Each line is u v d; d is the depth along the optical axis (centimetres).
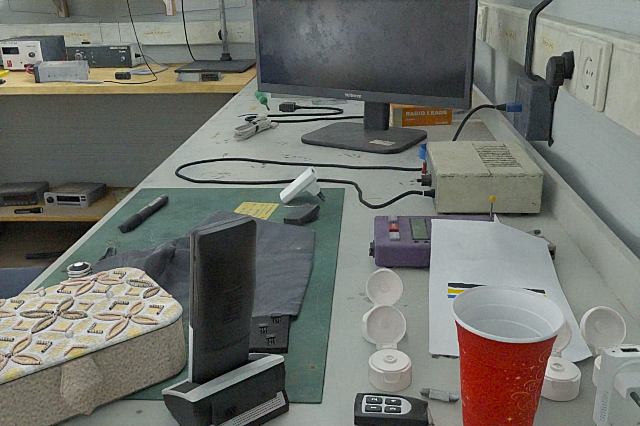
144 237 90.2
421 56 122.4
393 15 122.9
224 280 46.1
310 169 100.3
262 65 143.0
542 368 45.8
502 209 94.0
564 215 89.6
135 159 294.6
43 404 51.6
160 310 57.6
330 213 97.2
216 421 49.1
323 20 131.3
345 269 79.3
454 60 119.2
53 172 299.8
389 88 128.1
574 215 85.3
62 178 300.5
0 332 55.1
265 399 51.6
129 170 296.7
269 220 88.2
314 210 94.3
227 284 46.5
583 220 81.7
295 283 74.7
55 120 290.8
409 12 121.0
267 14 138.1
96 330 54.5
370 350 62.2
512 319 50.5
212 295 46.3
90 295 61.0
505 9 131.7
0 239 298.8
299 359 60.7
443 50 119.8
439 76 121.7
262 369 51.2
